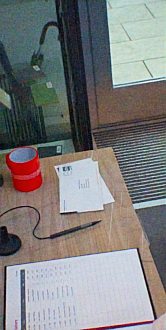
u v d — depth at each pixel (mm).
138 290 1219
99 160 1657
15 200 1541
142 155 3309
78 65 1690
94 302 1204
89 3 3207
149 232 2767
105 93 3519
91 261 1306
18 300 1231
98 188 1539
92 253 1341
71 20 1615
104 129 3595
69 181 1580
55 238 1398
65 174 1609
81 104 1760
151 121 3617
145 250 1331
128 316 1166
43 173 1632
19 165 1518
